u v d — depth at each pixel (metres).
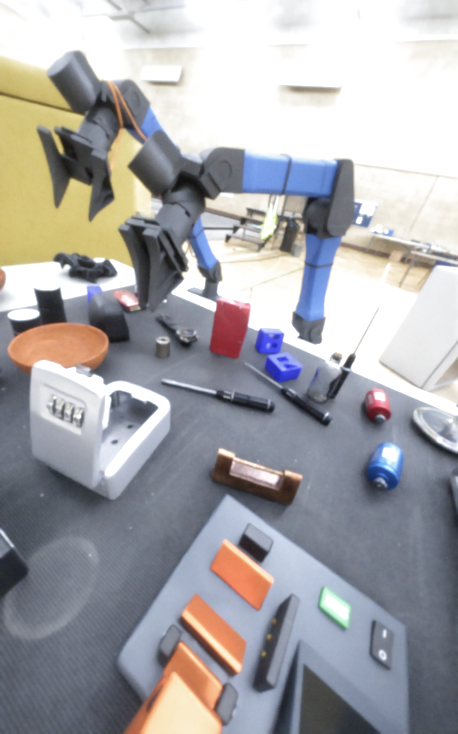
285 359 0.495
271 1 8.996
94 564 0.207
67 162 0.487
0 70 0.945
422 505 0.308
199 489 0.274
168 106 12.349
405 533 0.276
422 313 1.918
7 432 0.288
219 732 0.071
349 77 8.737
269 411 0.396
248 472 0.277
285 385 0.461
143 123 0.534
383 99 8.526
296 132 10.121
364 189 9.725
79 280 0.698
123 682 0.162
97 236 1.279
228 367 0.475
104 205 0.530
